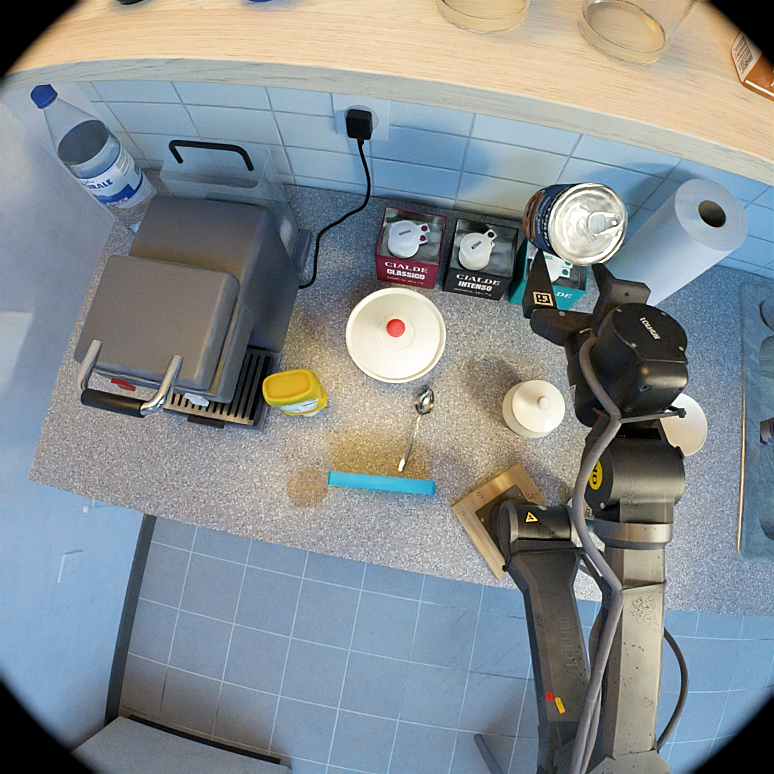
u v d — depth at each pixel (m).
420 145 0.639
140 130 0.693
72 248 0.924
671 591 0.623
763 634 1.399
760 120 0.273
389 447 0.674
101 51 0.286
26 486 0.896
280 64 0.279
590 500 0.317
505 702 1.368
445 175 0.695
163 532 1.493
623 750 0.259
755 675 1.361
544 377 0.700
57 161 0.815
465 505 0.644
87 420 0.682
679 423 0.620
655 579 0.284
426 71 0.275
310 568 1.470
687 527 0.645
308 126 0.638
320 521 0.649
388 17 0.288
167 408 0.642
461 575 0.632
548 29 0.287
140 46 0.285
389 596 1.451
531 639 0.430
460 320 0.722
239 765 1.220
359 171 0.724
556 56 0.280
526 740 1.336
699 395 0.694
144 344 0.451
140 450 0.672
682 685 0.368
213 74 0.294
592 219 0.444
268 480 0.662
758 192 0.563
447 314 0.725
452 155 0.648
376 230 0.760
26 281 0.813
